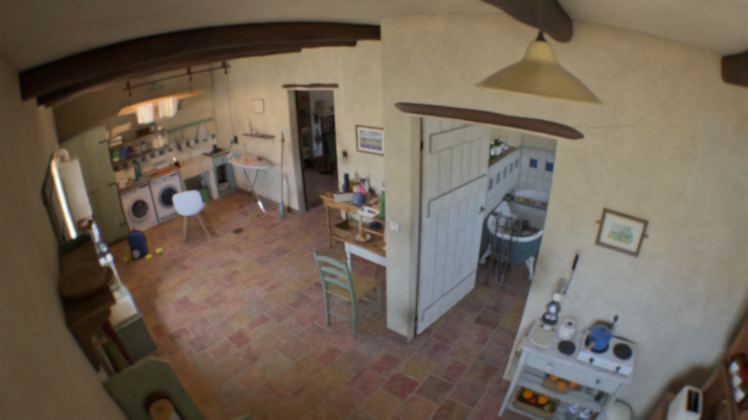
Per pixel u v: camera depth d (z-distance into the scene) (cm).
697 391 103.6
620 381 150.0
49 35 57.1
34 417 21.9
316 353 302.7
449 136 259.5
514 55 166.9
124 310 267.5
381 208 277.4
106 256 300.1
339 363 291.7
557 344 187.2
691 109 110.5
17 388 21.6
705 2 42.6
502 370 271.9
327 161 787.0
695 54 97.6
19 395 21.2
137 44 124.7
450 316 344.3
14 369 23.5
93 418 47.8
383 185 271.3
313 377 275.9
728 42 63.1
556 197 181.2
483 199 334.3
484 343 305.1
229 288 391.5
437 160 260.3
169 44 139.3
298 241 494.7
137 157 534.5
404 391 261.1
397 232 269.0
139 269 419.8
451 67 193.7
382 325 337.1
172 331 315.1
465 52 184.3
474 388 257.6
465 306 357.1
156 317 332.1
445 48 191.0
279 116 515.1
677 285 140.6
